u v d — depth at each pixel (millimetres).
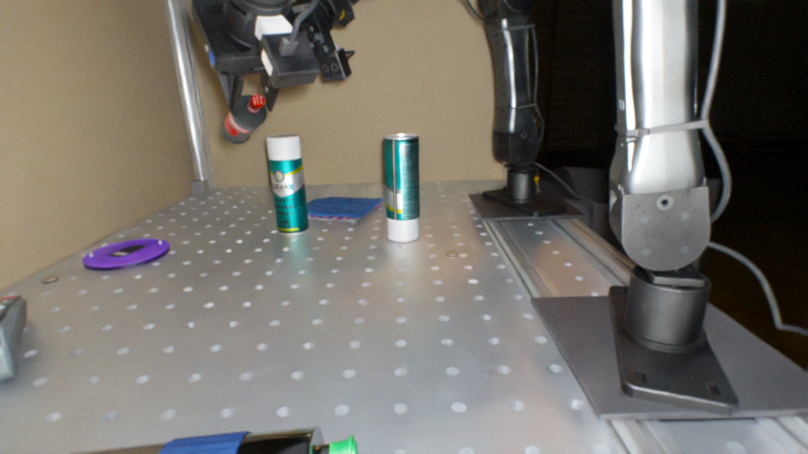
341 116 1226
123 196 926
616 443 328
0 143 649
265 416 380
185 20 1135
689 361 361
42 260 717
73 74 796
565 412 374
